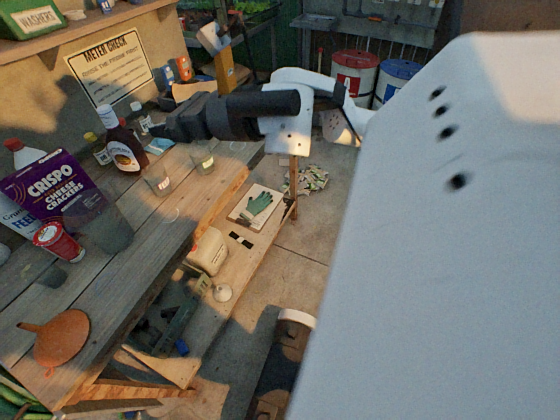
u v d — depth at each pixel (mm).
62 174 581
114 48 833
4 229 696
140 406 722
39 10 542
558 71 78
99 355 498
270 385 997
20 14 517
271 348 1097
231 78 360
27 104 671
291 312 1188
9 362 481
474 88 80
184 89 1028
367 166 108
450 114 82
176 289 1226
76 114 800
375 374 50
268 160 2118
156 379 1161
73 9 689
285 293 1440
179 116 405
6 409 584
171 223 701
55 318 499
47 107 716
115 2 770
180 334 1092
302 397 61
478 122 70
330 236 1665
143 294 577
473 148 65
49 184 565
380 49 2179
